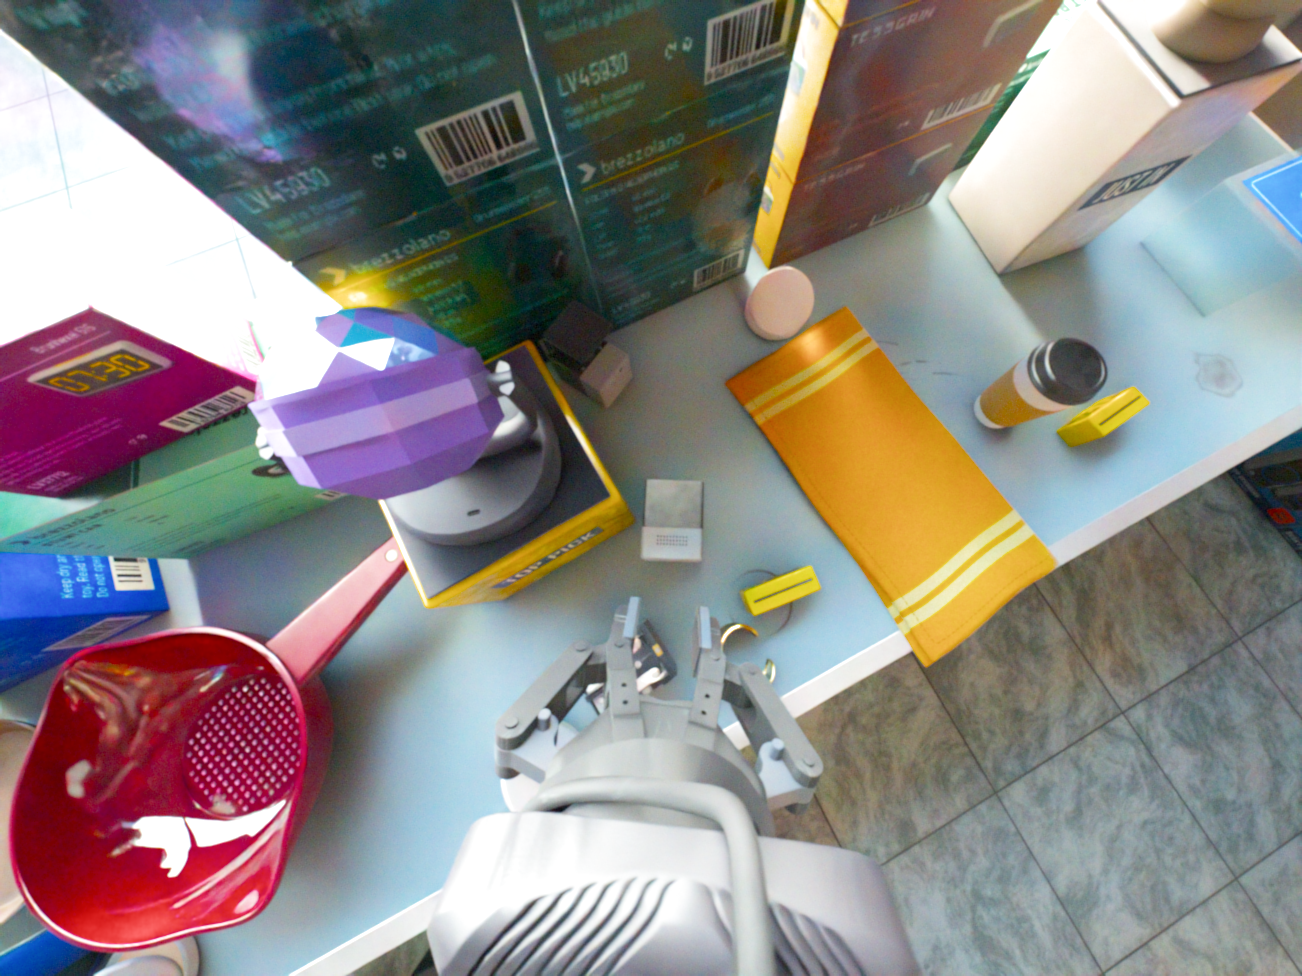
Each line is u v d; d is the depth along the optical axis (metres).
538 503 0.297
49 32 0.161
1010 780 0.878
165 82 0.184
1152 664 0.932
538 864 0.078
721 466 0.468
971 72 0.384
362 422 0.181
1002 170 0.476
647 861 0.081
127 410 0.287
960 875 0.839
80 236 0.247
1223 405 0.486
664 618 0.430
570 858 0.079
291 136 0.219
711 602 0.434
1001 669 0.929
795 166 0.398
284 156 0.225
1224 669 0.930
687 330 0.508
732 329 0.508
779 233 0.471
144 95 0.185
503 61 0.233
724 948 0.073
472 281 0.349
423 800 0.391
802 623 0.429
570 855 0.080
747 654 0.422
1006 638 0.944
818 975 0.073
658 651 0.379
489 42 0.223
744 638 0.425
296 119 0.214
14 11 0.154
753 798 0.145
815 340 0.497
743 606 0.433
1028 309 0.516
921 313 0.514
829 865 0.085
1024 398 0.408
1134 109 0.359
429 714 0.408
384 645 0.423
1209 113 0.359
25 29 0.158
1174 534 1.000
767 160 0.384
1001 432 0.478
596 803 0.128
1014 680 0.924
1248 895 0.832
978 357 0.500
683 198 0.377
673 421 0.480
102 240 0.260
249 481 0.367
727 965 0.072
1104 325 0.511
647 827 0.086
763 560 0.444
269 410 0.178
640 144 0.313
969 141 0.473
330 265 0.285
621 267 0.417
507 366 0.228
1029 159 0.446
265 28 0.184
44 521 0.312
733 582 0.438
